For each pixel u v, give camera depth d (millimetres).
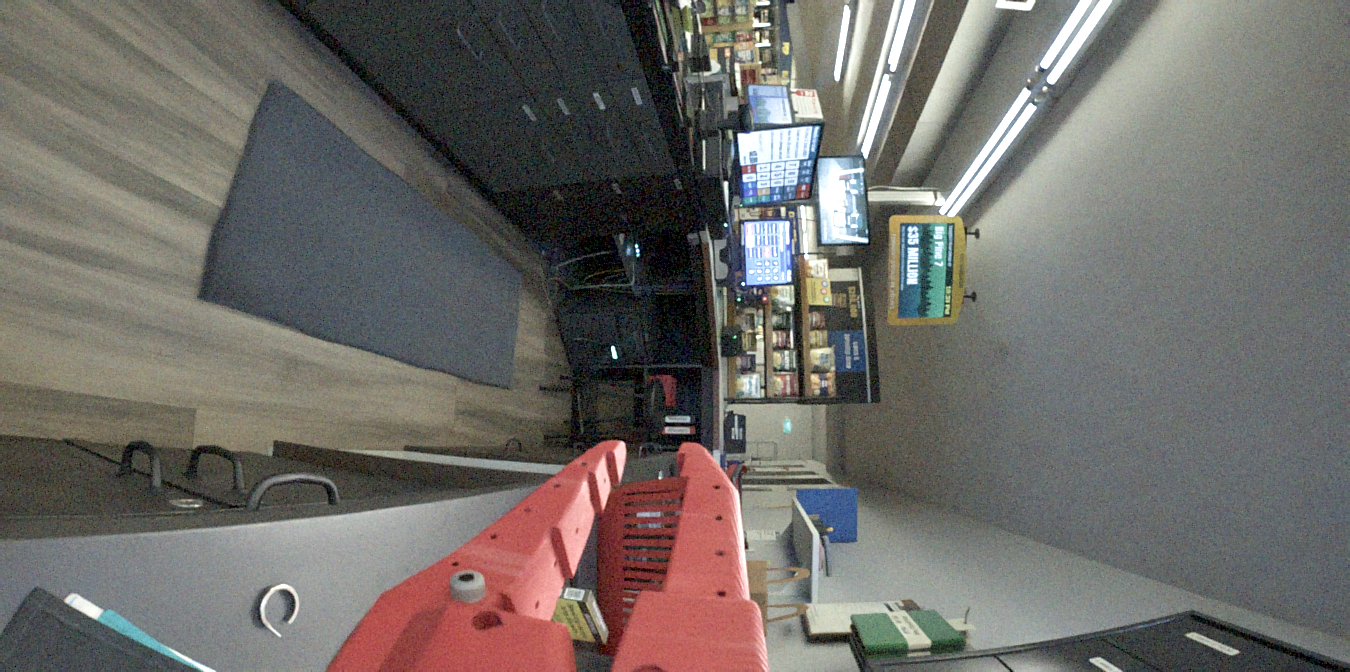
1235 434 745
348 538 266
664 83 1225
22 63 341
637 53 1134
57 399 453
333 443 1128
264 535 203
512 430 2175
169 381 678
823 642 982
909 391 3619
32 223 406
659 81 1237
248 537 193
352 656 53
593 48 1106
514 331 2216
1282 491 591
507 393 2148
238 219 833
